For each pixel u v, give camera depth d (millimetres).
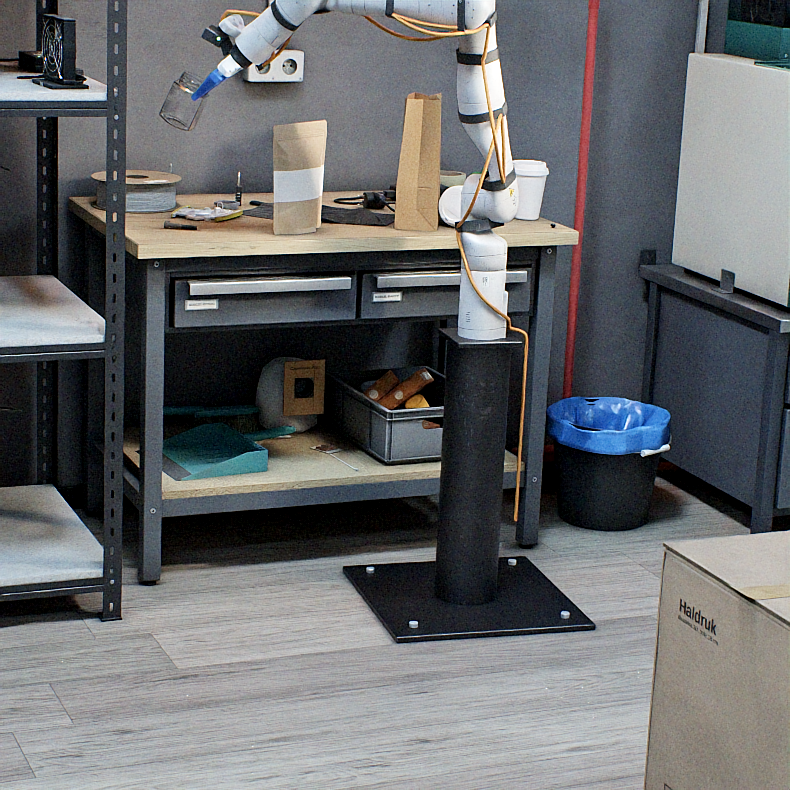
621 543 4656
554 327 5107
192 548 4491
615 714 3696
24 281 4344
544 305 4437
